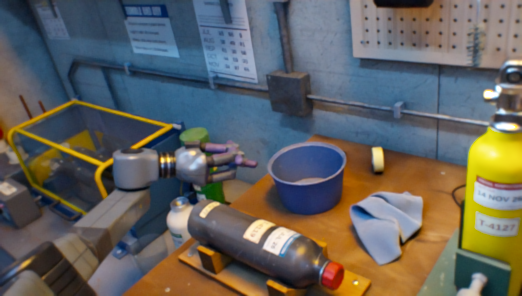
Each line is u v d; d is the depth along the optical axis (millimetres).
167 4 1329
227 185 1520
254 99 1290
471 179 563
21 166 1665
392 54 914
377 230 776
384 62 963
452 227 802
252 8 1126
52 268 516
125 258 1278
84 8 1639
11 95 1954
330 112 1131
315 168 997
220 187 1290
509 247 572
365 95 1037
